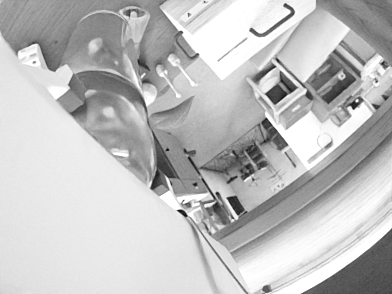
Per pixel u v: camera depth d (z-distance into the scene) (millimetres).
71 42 129
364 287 186
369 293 164
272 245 224
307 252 203
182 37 432
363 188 187
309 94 2058
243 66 2068
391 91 1874
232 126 3327
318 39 1057
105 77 96
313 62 1174
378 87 1969
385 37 268
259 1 284
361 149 150
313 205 219
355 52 1669
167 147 1971
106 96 86
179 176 1747
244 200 5626
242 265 233
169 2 328
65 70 66
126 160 78
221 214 3325
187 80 1812
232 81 2208
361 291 183
